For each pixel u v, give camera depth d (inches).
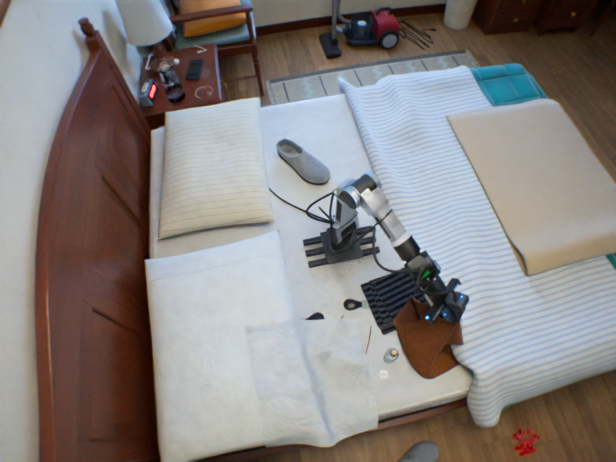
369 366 46.42
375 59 105.86
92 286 38.59
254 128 61.24
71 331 32.63
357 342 47.69
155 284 47.97
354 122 65.72
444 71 69.03
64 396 29.34
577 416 59.97
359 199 37.33
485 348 44.46
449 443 59.49
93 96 46.49
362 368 44.93
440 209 55.77
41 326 29.56
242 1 92.09
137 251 53.38
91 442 31.62
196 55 76.37
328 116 66.61
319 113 67.00
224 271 48.06
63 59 44.27
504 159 58.66
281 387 41.25
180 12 86.95
